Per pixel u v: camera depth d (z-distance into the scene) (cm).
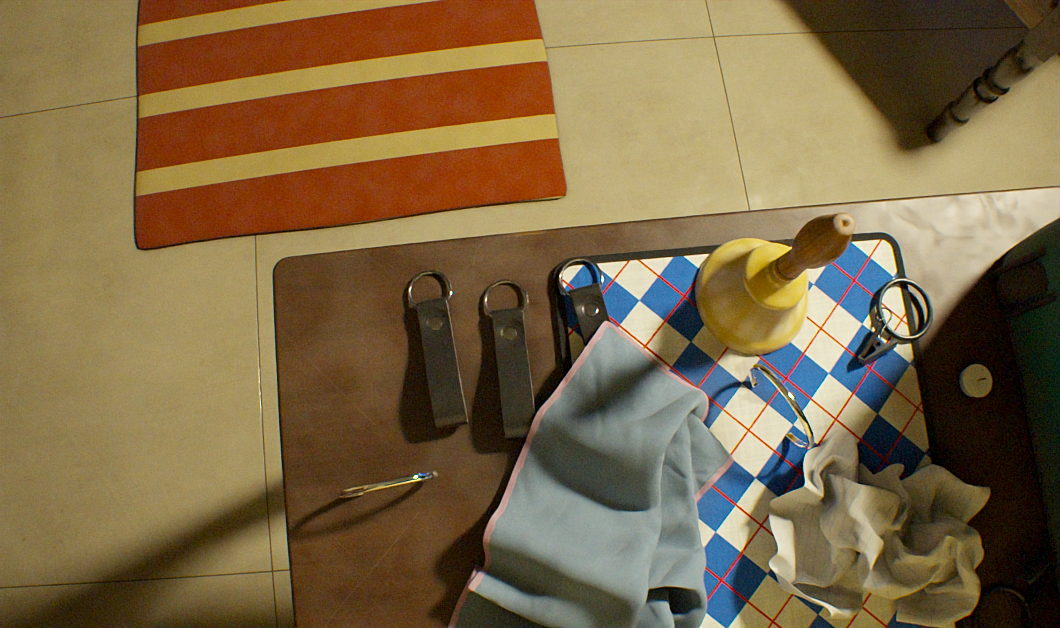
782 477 52.0
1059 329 48.8
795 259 43.8
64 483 120.0
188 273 128.3
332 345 53.7
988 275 56.1
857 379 53.7
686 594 48.5
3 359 124.2
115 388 123.7
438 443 52.4
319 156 132.4
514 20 139.2
